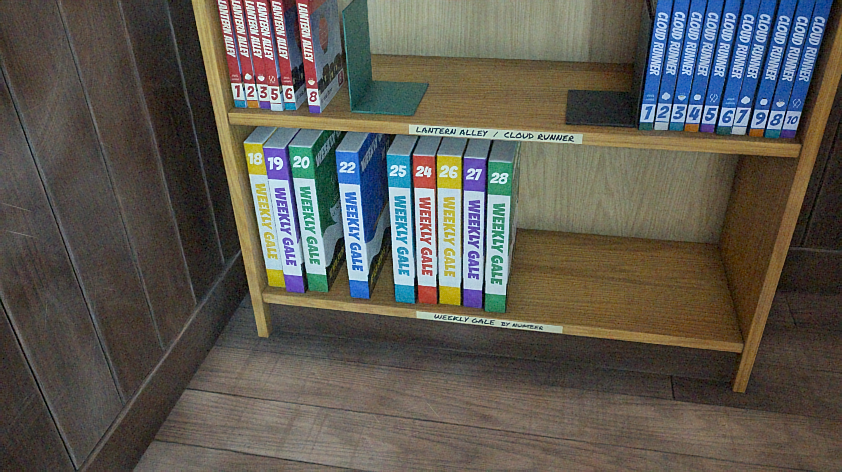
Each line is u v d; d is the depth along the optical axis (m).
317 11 0.911
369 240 1.082
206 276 1.141
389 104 0.968
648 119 0.875
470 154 0.960
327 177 1.077
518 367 1.111
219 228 1.171
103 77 0.844
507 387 1.076
